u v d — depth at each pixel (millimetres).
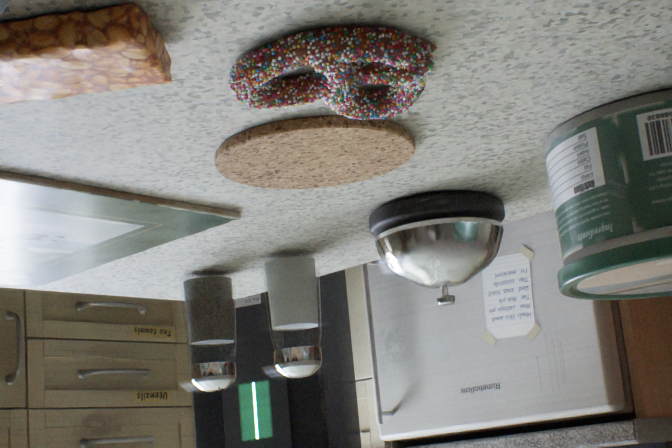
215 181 568
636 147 491
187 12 369
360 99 449
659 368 1836
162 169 539
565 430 1815
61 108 445
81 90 391
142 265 750
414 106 483
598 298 576
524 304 1880
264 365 1574
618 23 413
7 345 2094
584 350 1788
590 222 506
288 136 489
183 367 2393
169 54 402
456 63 437
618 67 459
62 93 391
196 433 1607
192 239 689
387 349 2092
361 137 500
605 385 1755
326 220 673
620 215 492
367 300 2084
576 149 515
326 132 488
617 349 1796
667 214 480
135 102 446
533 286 1872
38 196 549
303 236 710
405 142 514
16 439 2062
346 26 392
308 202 627
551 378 1827
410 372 2045
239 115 473
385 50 392
